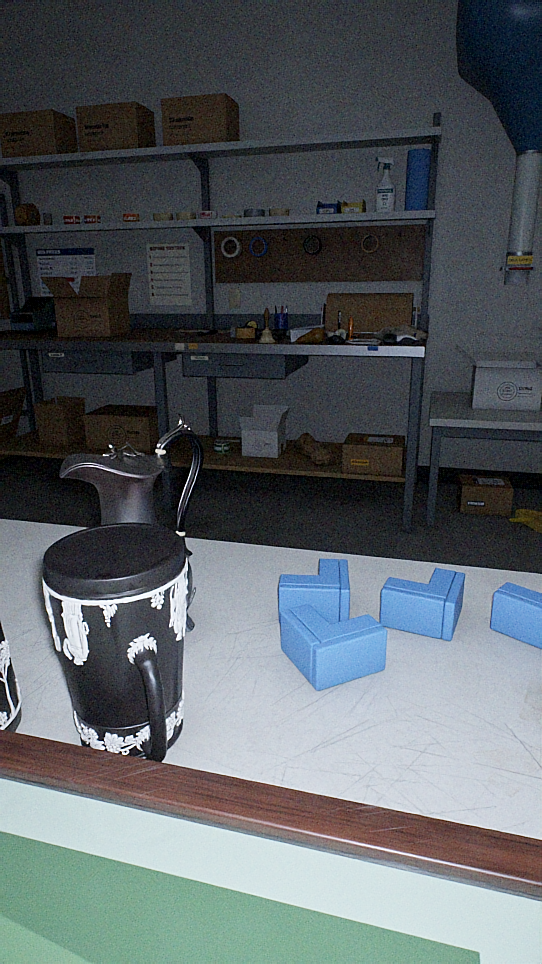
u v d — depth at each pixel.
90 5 3.378
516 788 0.507
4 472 3.983
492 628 0.733
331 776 0.522
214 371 2.972
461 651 0.694
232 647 0.707
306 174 3.353
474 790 0.506
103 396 4.103
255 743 0.560
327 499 3.424
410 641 0.714
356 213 3.045
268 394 3.796
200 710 0.604
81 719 0.533
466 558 2.686
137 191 3.624
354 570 0.889
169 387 3.957
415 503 3.347
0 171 3.659
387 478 3.084
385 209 3.118
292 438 3.843
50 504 3.400
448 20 2.974
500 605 0.718
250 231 3.501
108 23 3.382
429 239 3.247
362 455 3.105
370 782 0.515
